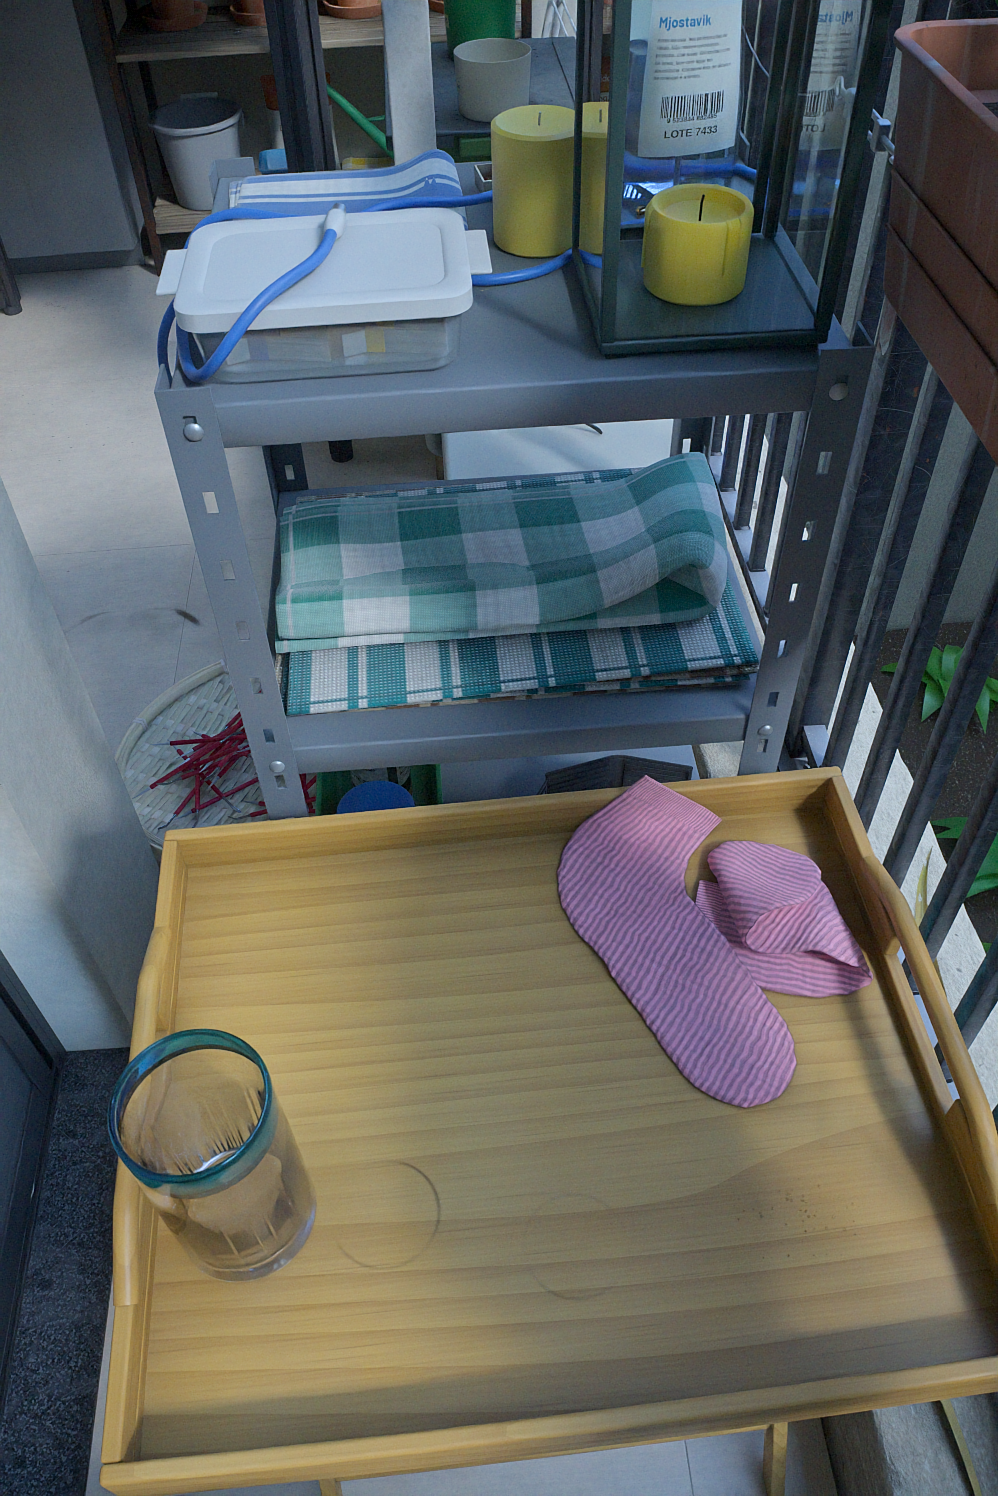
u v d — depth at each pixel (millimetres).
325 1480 986
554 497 974
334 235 632
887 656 5873
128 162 2715
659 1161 661
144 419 2339
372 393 622
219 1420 575
